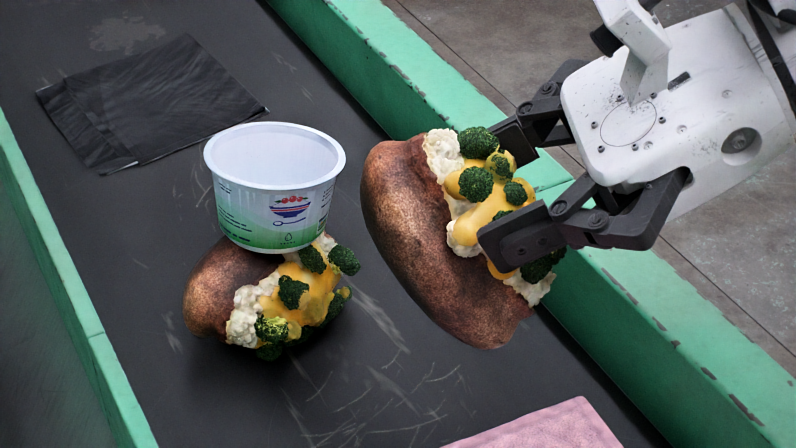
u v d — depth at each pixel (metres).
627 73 0.608
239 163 0.826
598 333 0.806
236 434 0.771
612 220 0.581
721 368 0.705
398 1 3.014
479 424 0.772
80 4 1.237
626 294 0.759
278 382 0.806
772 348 1.999
